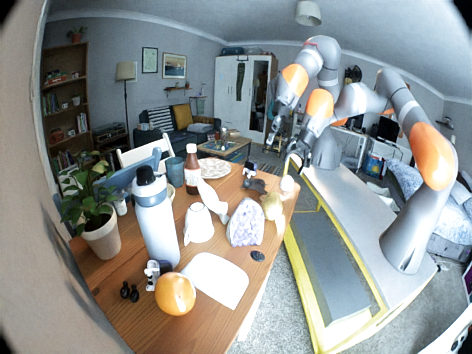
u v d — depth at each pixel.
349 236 0.541
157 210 0.275
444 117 1.377
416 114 0.329
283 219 0.535
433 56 0.702
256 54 3.038
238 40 3.487
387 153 2.713
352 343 0.526
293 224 1.313
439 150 0.218
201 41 3.004
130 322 0.224
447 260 0.745
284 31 2.515
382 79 0.469
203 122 3.100
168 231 0.304
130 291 0.282
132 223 0.462
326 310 0.680
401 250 0.362
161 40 2.208
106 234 0.308
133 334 0.205
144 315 0.245
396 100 0.420
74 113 1.402
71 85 1.232
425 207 0.306
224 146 1.997
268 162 2.998
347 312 0.618
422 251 0.302
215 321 0.262
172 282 0.247
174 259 0.339
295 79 0.626
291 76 0.628
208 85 3.691
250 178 0.718
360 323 0.605
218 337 0.234
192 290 0.260
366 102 0.536
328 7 1.260
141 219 0.271
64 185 1.174
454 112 1.045
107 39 1.421
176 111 2.684
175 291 0.237
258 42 3.382
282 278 1.116
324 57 0.734
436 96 1.512
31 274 0.054
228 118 3.923
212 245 0.430
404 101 0.383
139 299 0.272
